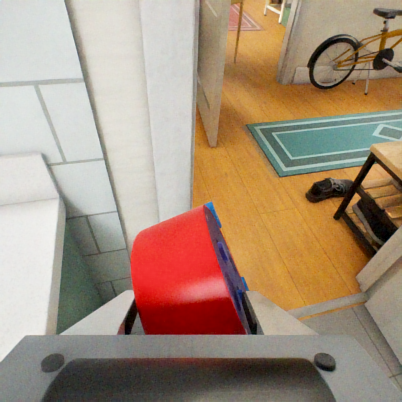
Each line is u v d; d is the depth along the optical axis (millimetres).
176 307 142
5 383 76
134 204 449
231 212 1528
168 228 171
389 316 1076
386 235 1302
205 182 1678
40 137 324
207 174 1727
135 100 329
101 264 527
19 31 250
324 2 2220
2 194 356
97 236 469
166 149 372
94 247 487
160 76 303
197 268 145
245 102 2365
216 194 1615
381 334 1130
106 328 127
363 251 1399
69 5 252
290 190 1669
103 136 351
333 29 2390
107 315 138
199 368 62
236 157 1856
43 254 323
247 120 2174
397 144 1221
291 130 2099
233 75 2713
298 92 2540
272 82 2652
